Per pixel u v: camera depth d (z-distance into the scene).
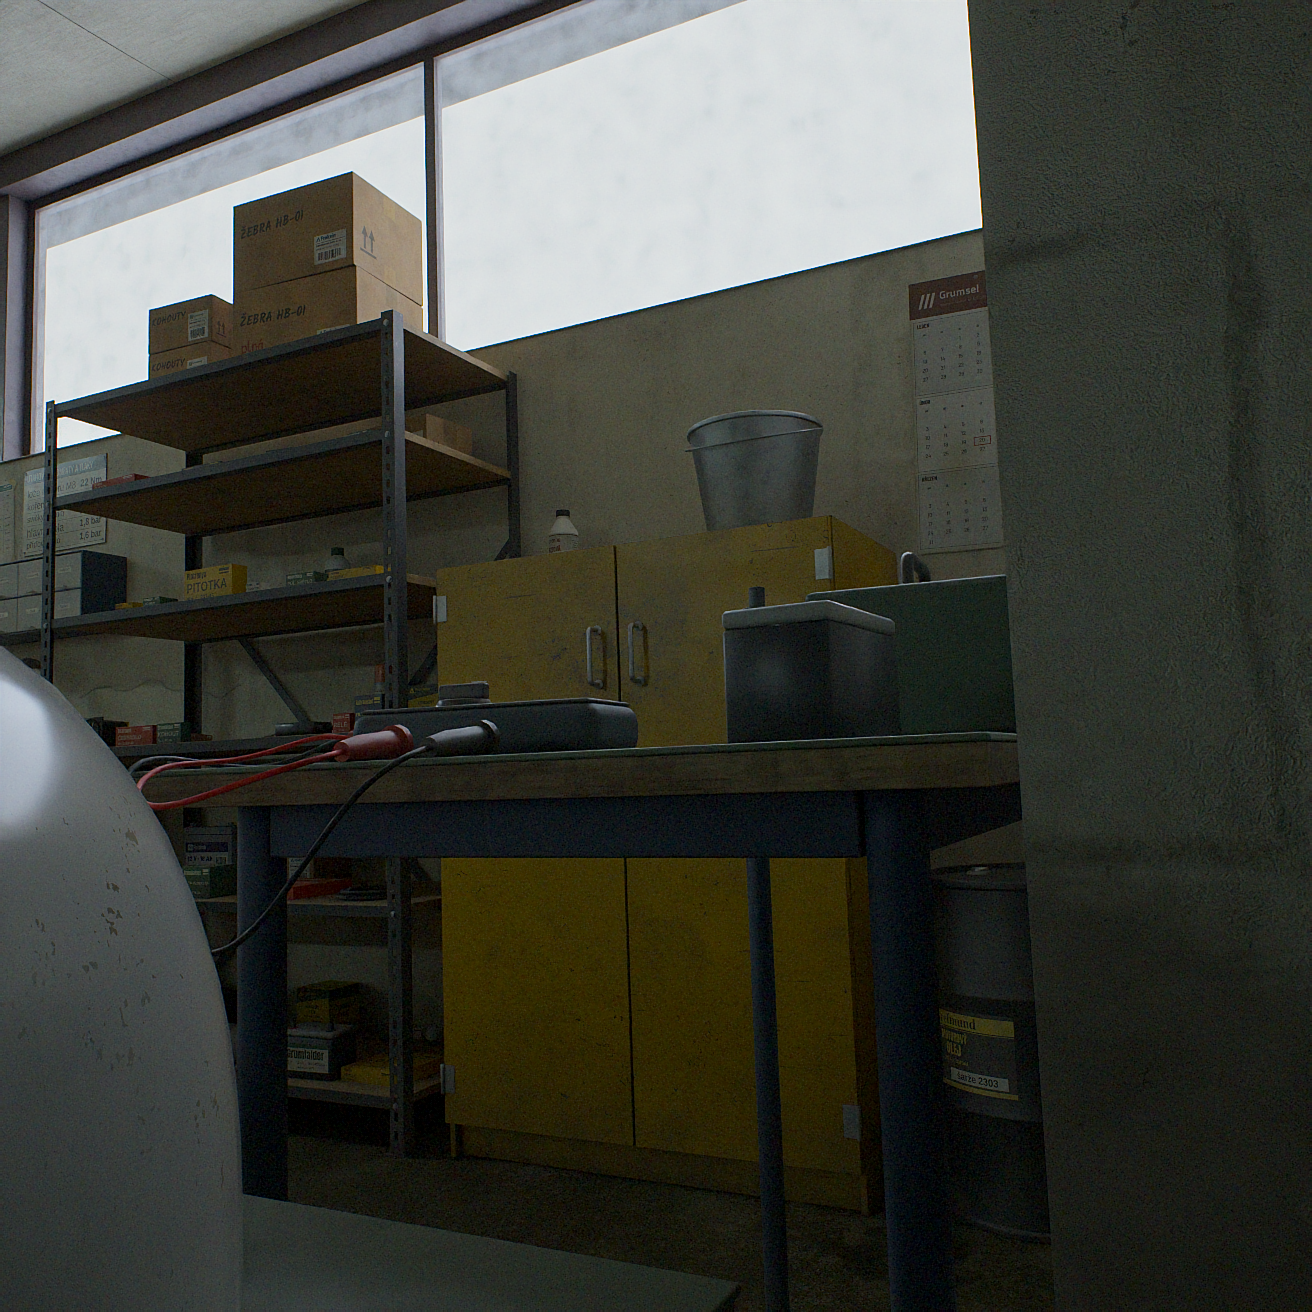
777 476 2.298
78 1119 0.272
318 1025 2.645
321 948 3.189
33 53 3.691
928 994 0.547
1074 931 0.448
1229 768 0.428
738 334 2.754
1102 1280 0.434
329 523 3.295
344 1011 3.005
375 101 3.825
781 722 0.822
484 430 3.072
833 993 2.017
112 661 3.664
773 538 2.134
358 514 3.248
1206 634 0.435
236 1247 0.354
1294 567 0.424
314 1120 2.664
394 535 2.514
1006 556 0.471
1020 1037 1.883
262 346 2.959
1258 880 0.421
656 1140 2.148
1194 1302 0.420
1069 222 0.469
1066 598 0.459
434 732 0.740
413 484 2.982
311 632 3.294
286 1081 0.740
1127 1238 0.432
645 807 0.620
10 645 3.900
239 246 3.023
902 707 1.117
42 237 4.395
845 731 0.816
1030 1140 1.864
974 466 2.474
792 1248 1.860
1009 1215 1.873
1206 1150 0.422
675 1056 2.144
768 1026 1.496
